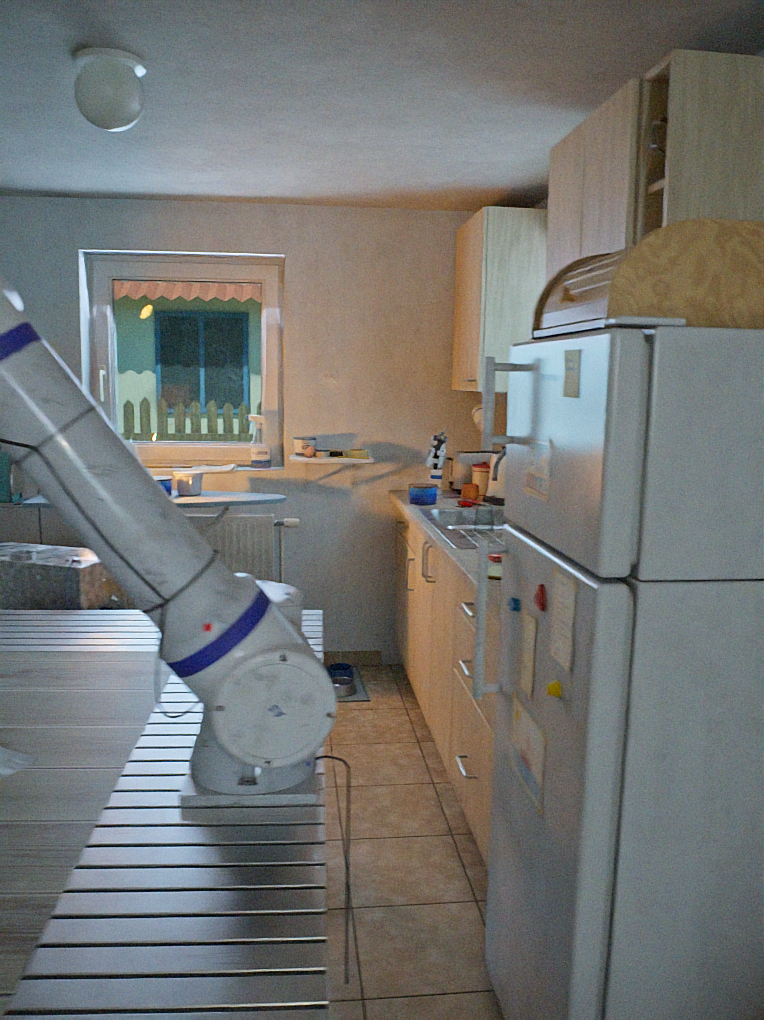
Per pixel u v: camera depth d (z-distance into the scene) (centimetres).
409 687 375.4
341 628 400.7
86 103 196.4
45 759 135.6
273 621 105.4
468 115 240.0
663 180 175.6
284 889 103.3
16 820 116.5
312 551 393.3
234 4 169.5
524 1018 156.9
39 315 363.3
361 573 397.6
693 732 126.6
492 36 183.7
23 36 185.5
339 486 390.0
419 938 204.1
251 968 88.1
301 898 100.6
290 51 194.4
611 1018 133.2
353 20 176.8
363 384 383.9
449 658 268.2
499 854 176.6
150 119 247.5
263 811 121.2
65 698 161.9
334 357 380.5
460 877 230.3
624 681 125.3
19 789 125.4
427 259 378.3
